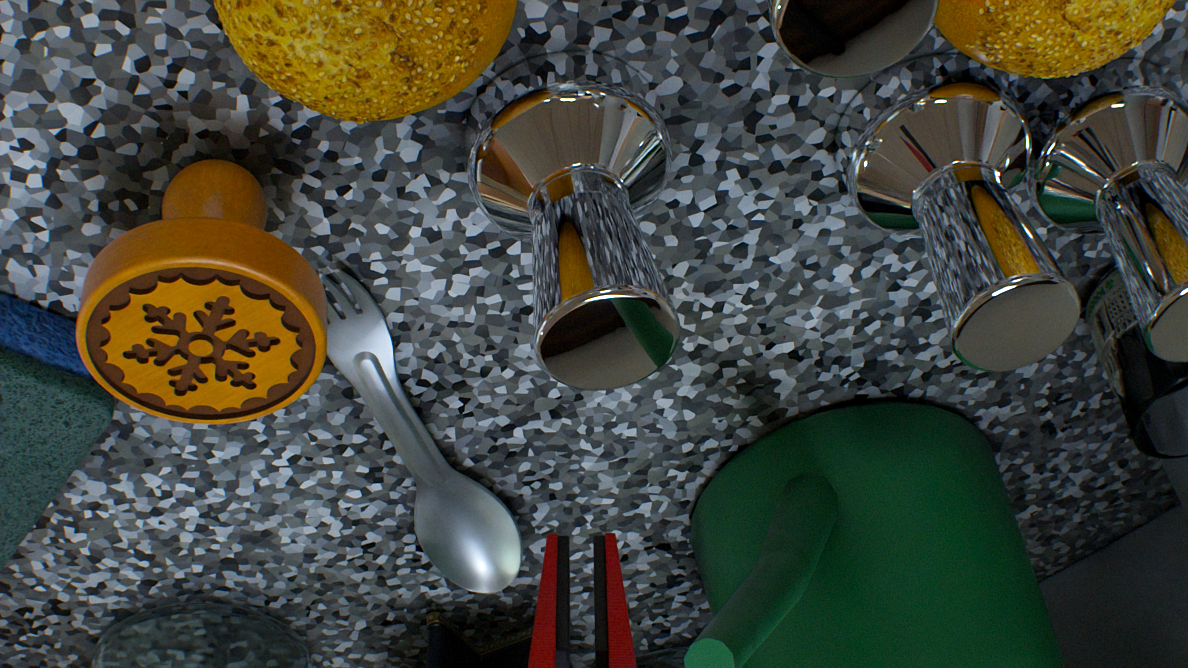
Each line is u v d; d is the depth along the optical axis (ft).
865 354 1.708
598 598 0.769
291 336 1.238
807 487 1.644
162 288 1.179
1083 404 1.849
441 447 1.711
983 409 1.821
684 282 1.575
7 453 1.461
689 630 2.091
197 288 1.183
